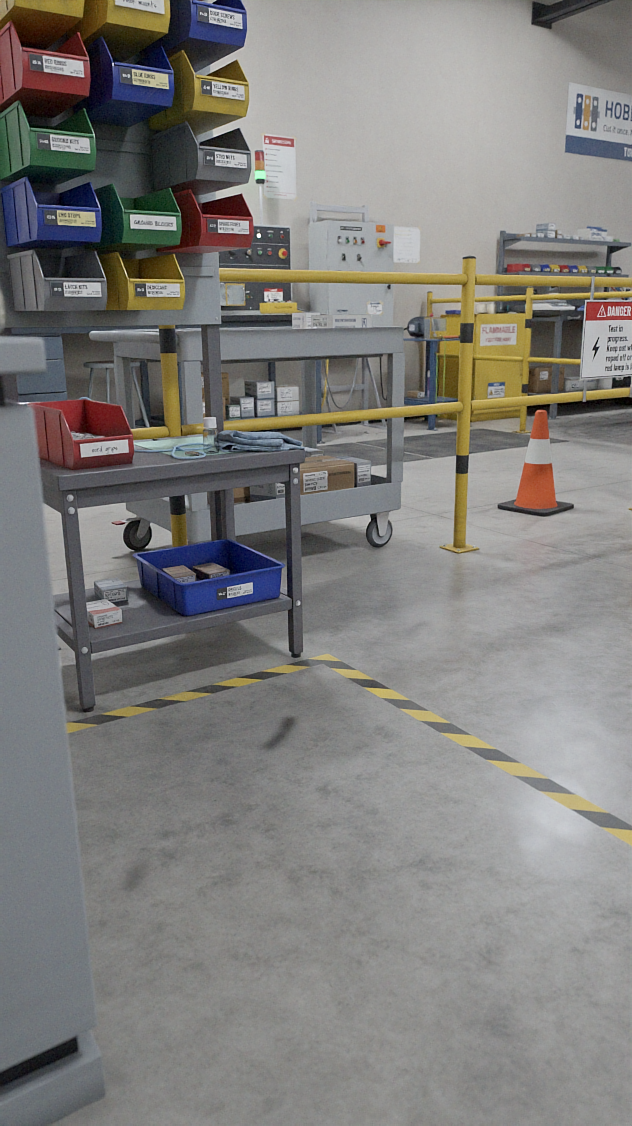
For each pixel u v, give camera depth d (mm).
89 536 3543
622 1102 971
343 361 6929
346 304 6390
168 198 1974
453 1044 1051
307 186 6397
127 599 2190
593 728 1849
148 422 5979
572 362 6016
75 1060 963
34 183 2014
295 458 2093
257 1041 1059
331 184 6505
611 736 1813
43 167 1793
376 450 5695
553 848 1435
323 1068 1019
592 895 1317
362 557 3186
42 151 1752
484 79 7071
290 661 2229
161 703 1993
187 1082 1003
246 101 1965
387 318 6626
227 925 1262
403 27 6542
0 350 728
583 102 7727
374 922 1264
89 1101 975
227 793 1612
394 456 3191
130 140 2113
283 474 2102
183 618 2061
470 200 7274
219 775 1676
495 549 3274
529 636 2383
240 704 1984
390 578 2926
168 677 2138
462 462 3173
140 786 1640
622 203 8309
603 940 1222
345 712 1937
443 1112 961
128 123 2059
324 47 6220
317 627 2471
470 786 1627
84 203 1909
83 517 3886
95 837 1480
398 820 1520
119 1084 1001
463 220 7281
